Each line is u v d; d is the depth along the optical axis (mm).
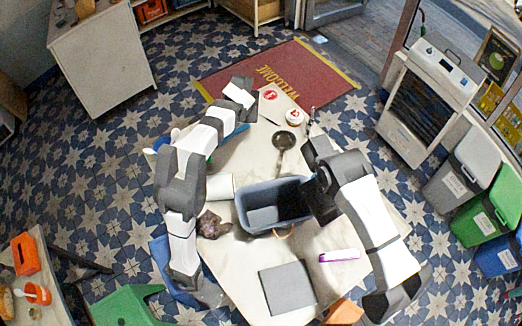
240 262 787
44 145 1904
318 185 520
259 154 977
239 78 689
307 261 786
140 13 2411
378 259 371
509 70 1774
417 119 1625
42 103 2184
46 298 633
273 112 1073
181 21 2726
